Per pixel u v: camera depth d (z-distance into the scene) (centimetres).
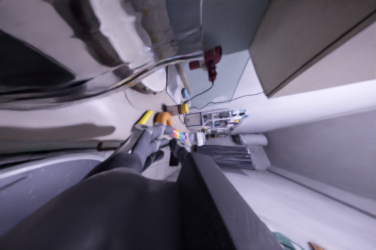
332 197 177.7
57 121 12.8
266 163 320.5
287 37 34.1
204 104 118.3
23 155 60.5
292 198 149.8
